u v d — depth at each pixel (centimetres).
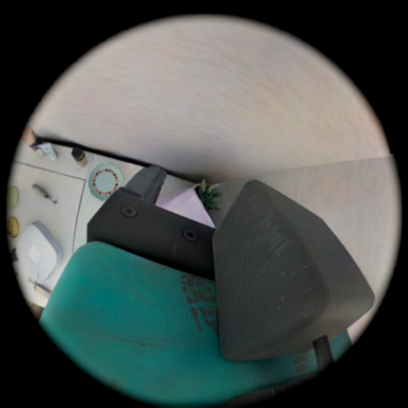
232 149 31.8
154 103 21.1
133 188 6.7
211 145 32.1
